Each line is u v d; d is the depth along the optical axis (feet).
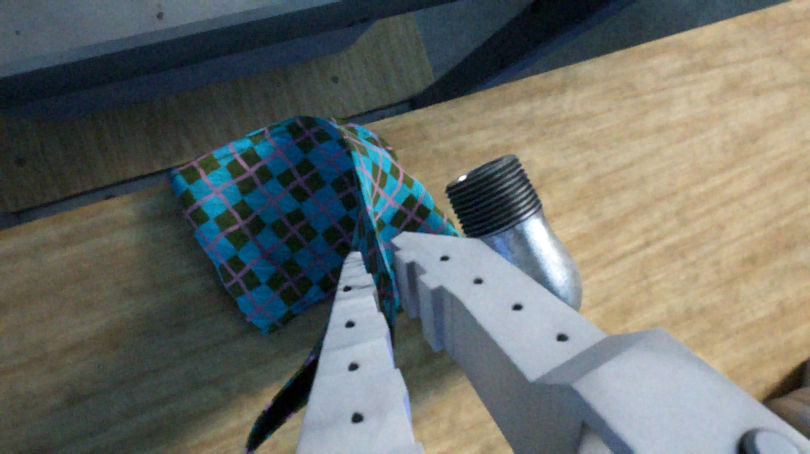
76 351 0.563
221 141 2.450
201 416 0.593
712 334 0.775
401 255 0.374
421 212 0.626
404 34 2.694
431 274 0.353
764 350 0.798
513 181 0.538
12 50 0.591
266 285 0.580
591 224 0.729
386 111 2.702
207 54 0.735
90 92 1.933
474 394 0.677
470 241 0.378
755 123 0.807
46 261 0.558
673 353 0.242
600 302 0.728
